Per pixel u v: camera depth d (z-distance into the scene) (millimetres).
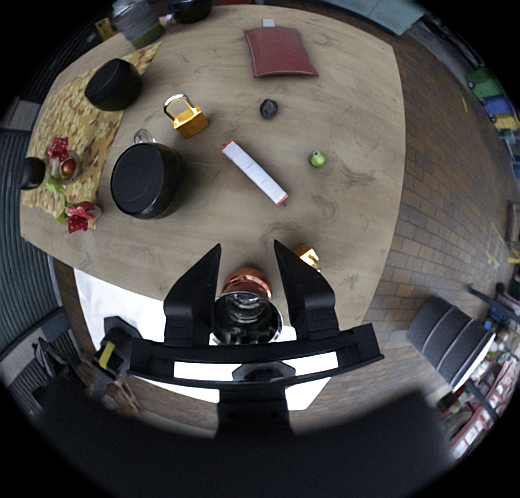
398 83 175
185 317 92
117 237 242
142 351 78
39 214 215
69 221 148
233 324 206
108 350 333
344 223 244
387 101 191
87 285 392
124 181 145
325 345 84
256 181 207
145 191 149
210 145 215
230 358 81
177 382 59
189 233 244
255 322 211
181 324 90
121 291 396
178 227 241
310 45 164
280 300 271
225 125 208
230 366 457
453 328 794
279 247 144
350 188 232
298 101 199
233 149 187
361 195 234
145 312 411
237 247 250
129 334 423
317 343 85
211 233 244
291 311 129
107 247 245
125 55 138
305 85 191
